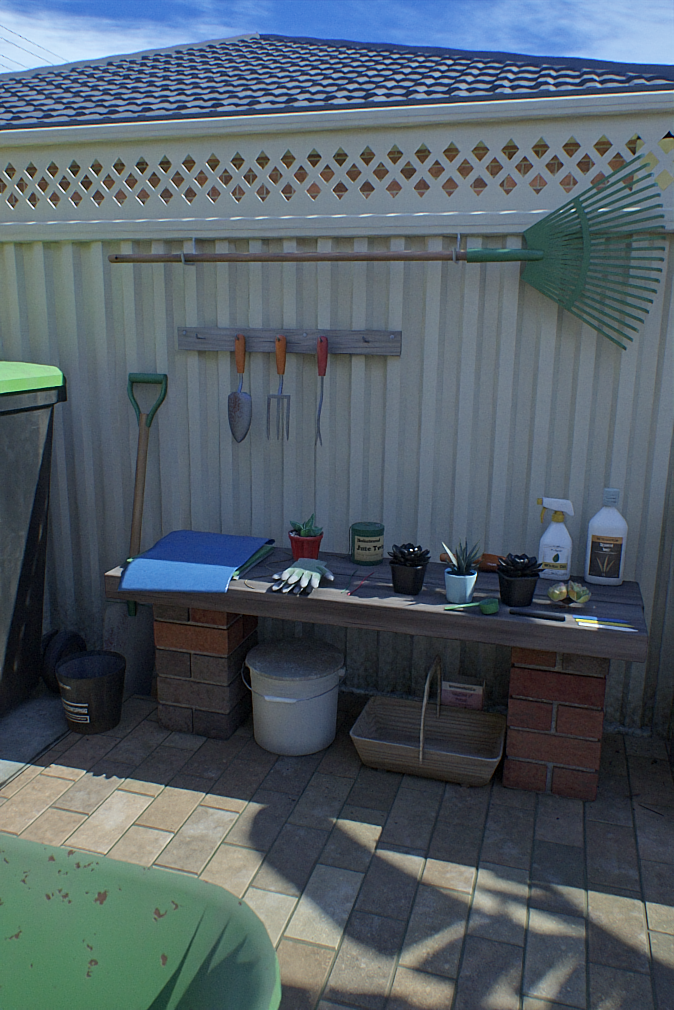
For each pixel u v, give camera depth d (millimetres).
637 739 2330
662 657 2282
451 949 1543
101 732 2320
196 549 2322
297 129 2255
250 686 2411
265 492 2546
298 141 2284
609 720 2409
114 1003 768
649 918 1631
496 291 2232
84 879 808
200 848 1827
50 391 2326
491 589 2092
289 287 2372
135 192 2455
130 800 2005
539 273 2111
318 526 2512
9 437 2198
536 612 1892
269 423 2398
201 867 1764
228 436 2532
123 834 1877
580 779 2008
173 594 2127
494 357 2273
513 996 1438
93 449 2709
